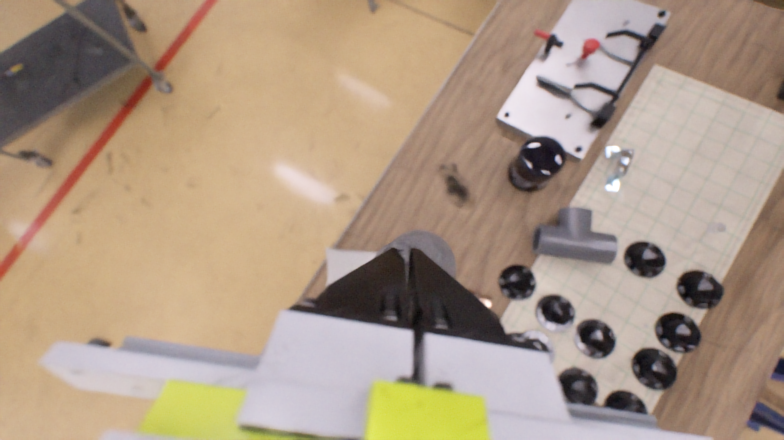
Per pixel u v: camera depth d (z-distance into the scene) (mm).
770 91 535
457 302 119
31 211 1838
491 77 618
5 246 1816
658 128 550
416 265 140
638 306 500
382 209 597
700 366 472
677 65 568
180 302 1580
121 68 1596
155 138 1809
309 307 99
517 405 85
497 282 540
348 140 1621
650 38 524
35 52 1712
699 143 535
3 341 1689
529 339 507
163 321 1573
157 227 1688
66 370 83
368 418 69
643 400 474
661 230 517
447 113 616
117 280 1659
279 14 1855
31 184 1879
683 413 464
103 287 1664
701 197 518
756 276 485
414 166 605
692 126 542
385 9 1749
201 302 1563
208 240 1626
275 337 87
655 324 489
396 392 71
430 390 73
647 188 533
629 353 489
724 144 529
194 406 78
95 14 1701
